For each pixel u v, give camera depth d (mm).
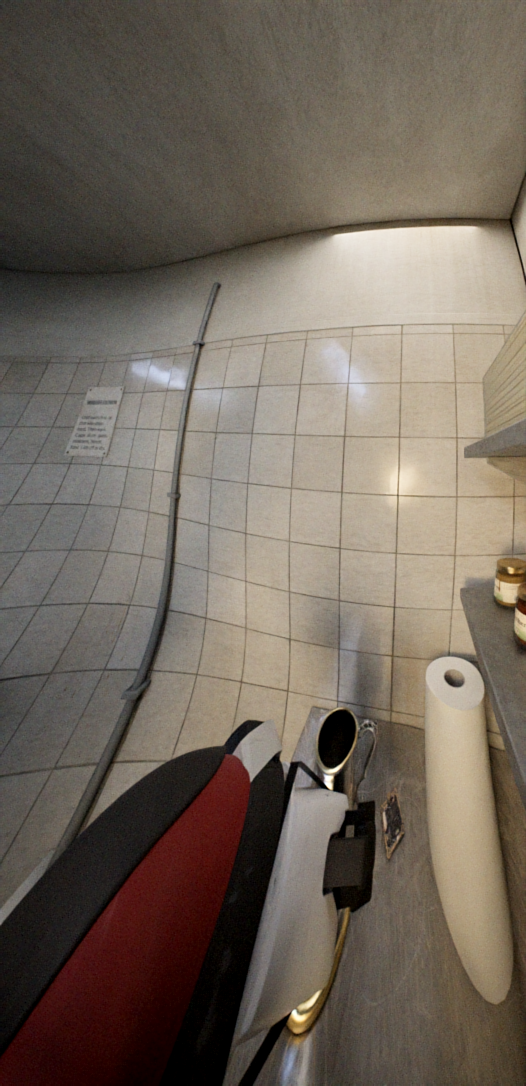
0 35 515
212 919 185
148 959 160
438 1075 313
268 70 466
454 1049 320
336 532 629
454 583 569
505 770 453
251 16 430
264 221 791
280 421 709
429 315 715
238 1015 200
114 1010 150
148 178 648
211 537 666
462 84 467
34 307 1000
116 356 877
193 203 704
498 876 353
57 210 772
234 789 206
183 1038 176
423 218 799
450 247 768
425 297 737
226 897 190
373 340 723
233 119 526
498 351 672
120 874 161
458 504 608
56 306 990
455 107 494
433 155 583
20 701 639
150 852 169
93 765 584
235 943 193
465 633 537
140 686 588
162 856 170
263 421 716
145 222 767
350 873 236
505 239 752
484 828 353
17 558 734
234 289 852
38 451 821
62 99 557
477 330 691
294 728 534
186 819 182
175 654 607
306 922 221
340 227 846
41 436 835
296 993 213
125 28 467
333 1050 317
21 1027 144
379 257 791
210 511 682
